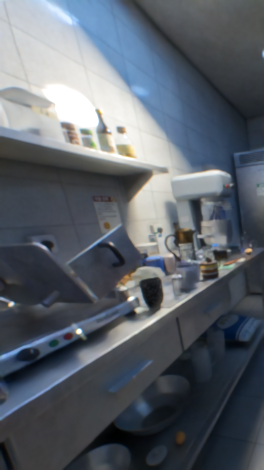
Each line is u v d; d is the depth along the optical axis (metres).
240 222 3.343
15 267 0.603
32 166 1.051
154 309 0.829
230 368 1.546
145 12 1.710
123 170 1.304
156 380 1.316
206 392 1.353
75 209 1.207
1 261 0.609
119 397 0.598
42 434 0.472
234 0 1.666
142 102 1.651
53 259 0.552
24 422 0.436
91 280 0.625
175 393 1.297
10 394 0.464
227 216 2.934
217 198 1.722
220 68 2.358
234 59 2.245
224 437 1.288
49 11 1.149
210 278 1.158
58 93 1.162
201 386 1.405
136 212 1.573
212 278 1.162
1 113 0.811
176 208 1.976
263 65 2.369
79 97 1.251
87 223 1.262
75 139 1.051
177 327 0.860
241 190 3.127
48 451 0.482
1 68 0.978
